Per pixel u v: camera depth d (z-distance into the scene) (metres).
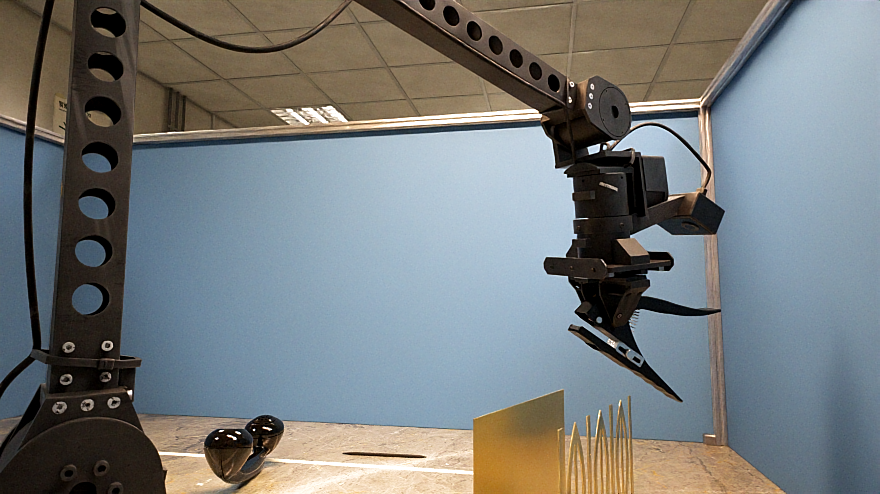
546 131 0.622
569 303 1.175
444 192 1.257
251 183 1.358
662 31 3.273
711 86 1.067
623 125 0.610
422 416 1.211
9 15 2.960
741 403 0.986
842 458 0.643
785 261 0.788
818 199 0.687
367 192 1.295
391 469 0.901
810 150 0.706
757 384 0.906
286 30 3.274
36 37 3.113
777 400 0.826
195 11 3.080
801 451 0.749
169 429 1.182
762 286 0.876
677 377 1.116
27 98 3.051
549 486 0.689
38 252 1.379
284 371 1.287
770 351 0.849
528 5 2.994
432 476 0.866
